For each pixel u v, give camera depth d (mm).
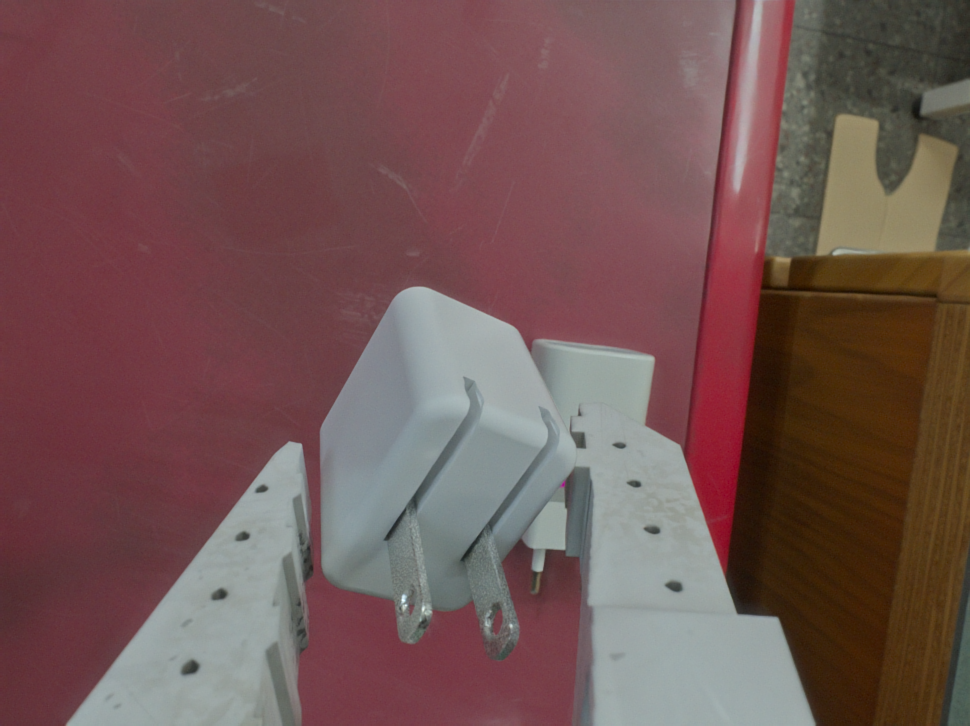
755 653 61
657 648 61
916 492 259
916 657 256
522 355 114
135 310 218
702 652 61
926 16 1191
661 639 62
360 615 248
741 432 279
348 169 228
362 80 226
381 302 236
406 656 254
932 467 253
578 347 237
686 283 263
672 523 90
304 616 94
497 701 265
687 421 271
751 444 360
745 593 358
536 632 266
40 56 203
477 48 233
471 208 240
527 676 267
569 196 248
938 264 282
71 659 226
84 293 214
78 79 207
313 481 238
